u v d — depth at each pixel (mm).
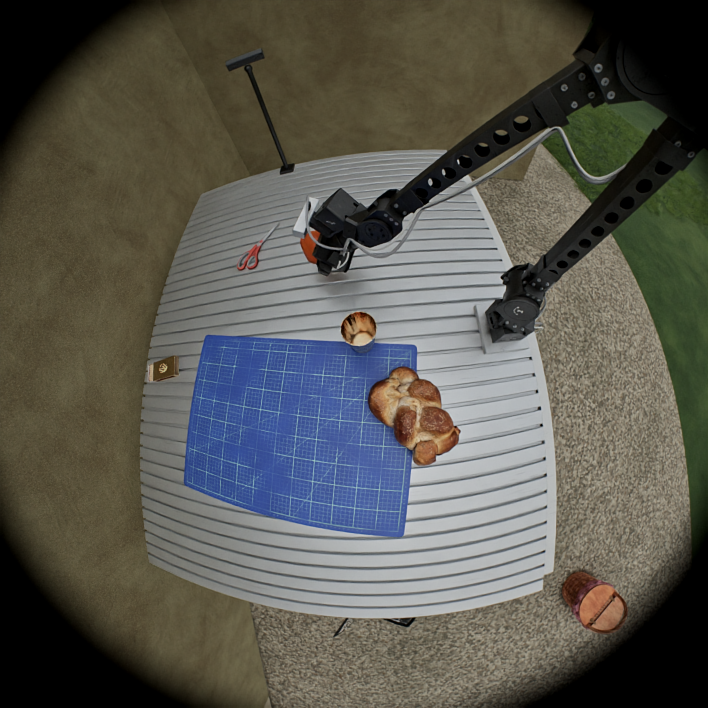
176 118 827
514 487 415
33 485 263
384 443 489
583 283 1441
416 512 431
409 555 396
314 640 848
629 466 941
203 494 485
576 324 1346
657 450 907
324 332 592
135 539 522
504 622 749
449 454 465
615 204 149
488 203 1785
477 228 653
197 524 456
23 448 267
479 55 855
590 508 920
